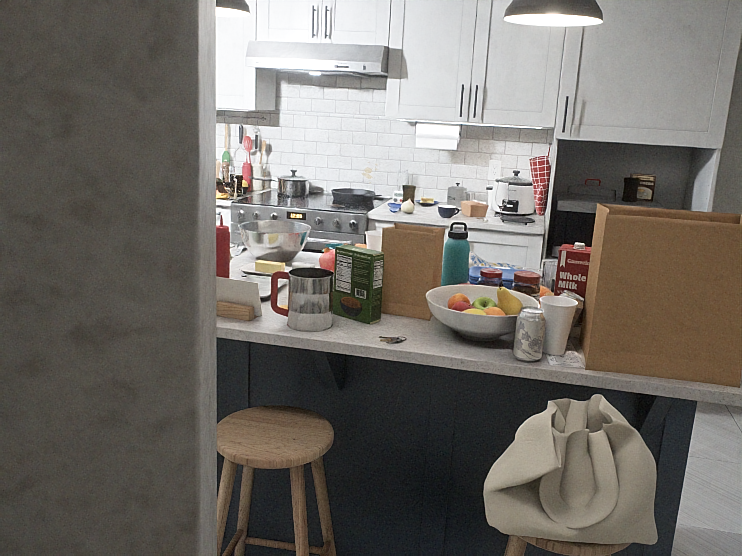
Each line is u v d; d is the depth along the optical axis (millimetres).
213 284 173
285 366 2105
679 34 3237
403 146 4238
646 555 1970
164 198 140
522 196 3850
